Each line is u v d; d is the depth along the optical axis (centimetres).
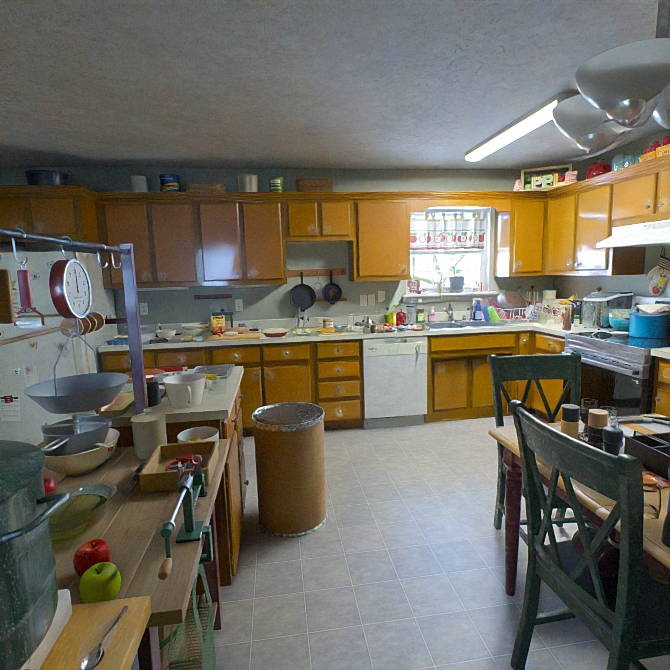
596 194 354.6
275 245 386.2
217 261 380.9
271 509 237.0
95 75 212.9
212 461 140.9
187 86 228.1
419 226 435.8
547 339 379.2
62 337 325.4
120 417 168.3
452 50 198.7
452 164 414.0
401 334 380.4
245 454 348.0
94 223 359.5
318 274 422.4
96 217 363.8
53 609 63.8
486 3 164.2
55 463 136.8
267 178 408.3
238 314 421.7
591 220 361.6
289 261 421.8
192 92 235.7
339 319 434.6
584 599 123.9
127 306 158.2
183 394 175.3
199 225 376.5
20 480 57.5
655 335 307.6
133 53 193.1
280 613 183.6
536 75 227.1
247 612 184.7
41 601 60.2
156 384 182.2
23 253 313.9
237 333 378.9
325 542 231.2
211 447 154.4
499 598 188.4
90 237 350.2
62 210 331.0
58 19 166.4
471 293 443.4
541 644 164.9
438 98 253.8
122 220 365.2
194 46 188.8
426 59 206.4
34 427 331.3
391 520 249.8
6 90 226.6
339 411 381.0
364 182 421.8
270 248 385.9
